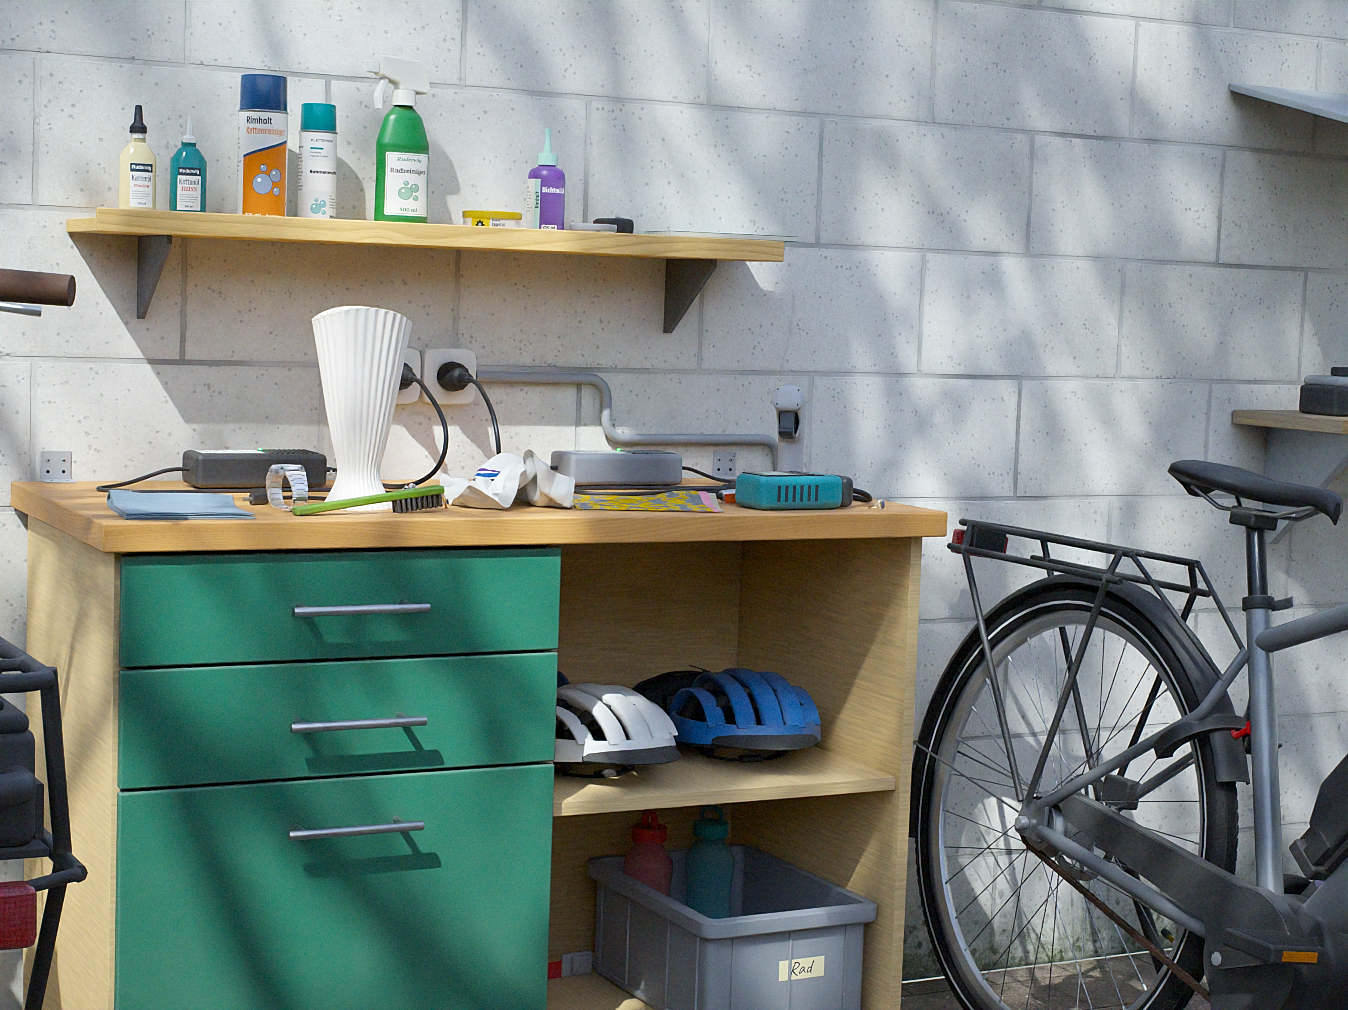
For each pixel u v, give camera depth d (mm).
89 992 2743
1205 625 3999
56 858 1354
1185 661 3170
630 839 3488
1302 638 3003
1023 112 3718
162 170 3092
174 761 2649
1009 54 3694
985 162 3694
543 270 3361
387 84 3224
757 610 3486
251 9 3125
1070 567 3325
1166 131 3853
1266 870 3000
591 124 3372
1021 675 3829
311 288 3203
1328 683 4143
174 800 2654
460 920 2835
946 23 3634
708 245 3280
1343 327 4075
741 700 3145
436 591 2777
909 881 3767
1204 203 3905
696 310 3482
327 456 3238
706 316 3491
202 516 2648
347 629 2730
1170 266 3885
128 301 3089
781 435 3145
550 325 3374
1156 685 3366
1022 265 3747
